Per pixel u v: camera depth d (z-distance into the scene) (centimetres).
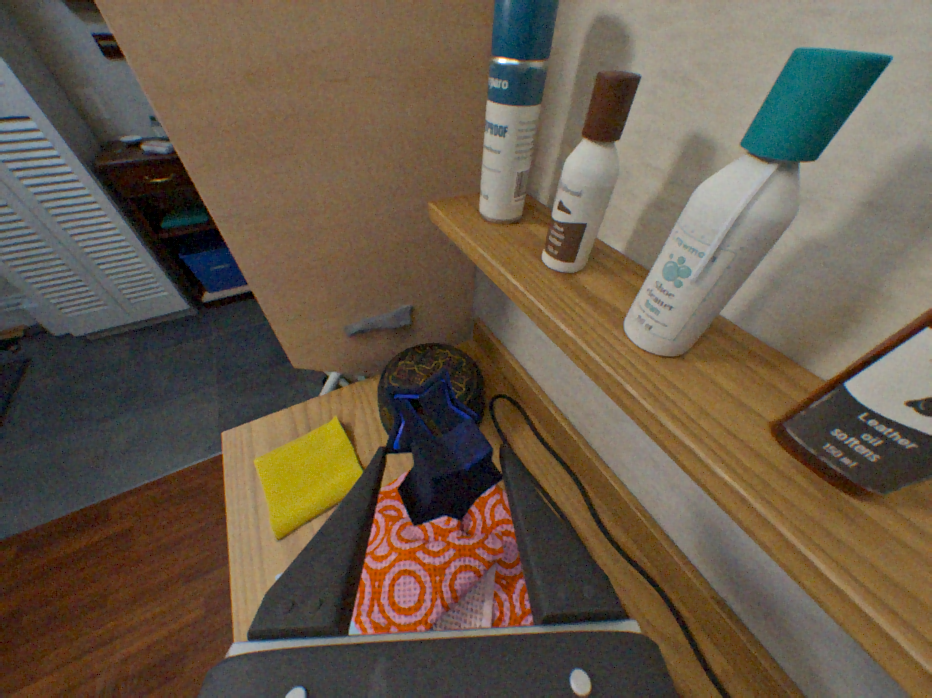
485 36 38.2
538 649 9.8
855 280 19.7
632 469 42.6
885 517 16.2
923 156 16.3
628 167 29.7
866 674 26.4
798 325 22.8
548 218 37.4
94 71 143.1
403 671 9.3
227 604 106.7
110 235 154.5
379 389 52.5
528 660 9.6
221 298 203.2
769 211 15.5
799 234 21.2
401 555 38.8
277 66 31.5
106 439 143.4
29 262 146.2
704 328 21.1
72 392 159.0
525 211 38.5
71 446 140.7
